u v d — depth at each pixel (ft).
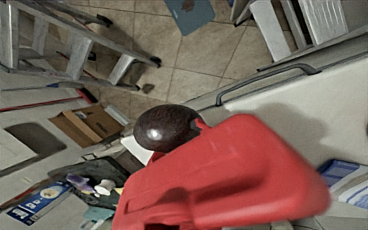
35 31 2.206
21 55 2.141
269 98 0.809
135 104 4.539
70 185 2.345
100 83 2.938
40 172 3.184
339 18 1.262
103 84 3.009
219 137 0.291
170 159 0.380
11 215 1.810
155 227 0.302
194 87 3.597
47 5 1.862
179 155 0.359
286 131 0.888
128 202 0.402
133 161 1.918
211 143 0.297
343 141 0.818
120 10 3.120
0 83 3.414
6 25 1.465
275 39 2.040
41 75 2.118
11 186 2.742
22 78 3.857
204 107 1.289
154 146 0.509
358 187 0.917
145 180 0.404
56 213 3.058
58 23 1.620
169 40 3.153
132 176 0.498
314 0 1.257
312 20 1.331
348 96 0.692
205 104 1.467
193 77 3.459
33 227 2.706
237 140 0.248
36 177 3.090
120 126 5.221
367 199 0.929
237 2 2.014
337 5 1.224
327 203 0.172
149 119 0.521
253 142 0.212
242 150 0.226
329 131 0.810
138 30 3.235
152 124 0.502
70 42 2.961
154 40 3.251
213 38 2.877
